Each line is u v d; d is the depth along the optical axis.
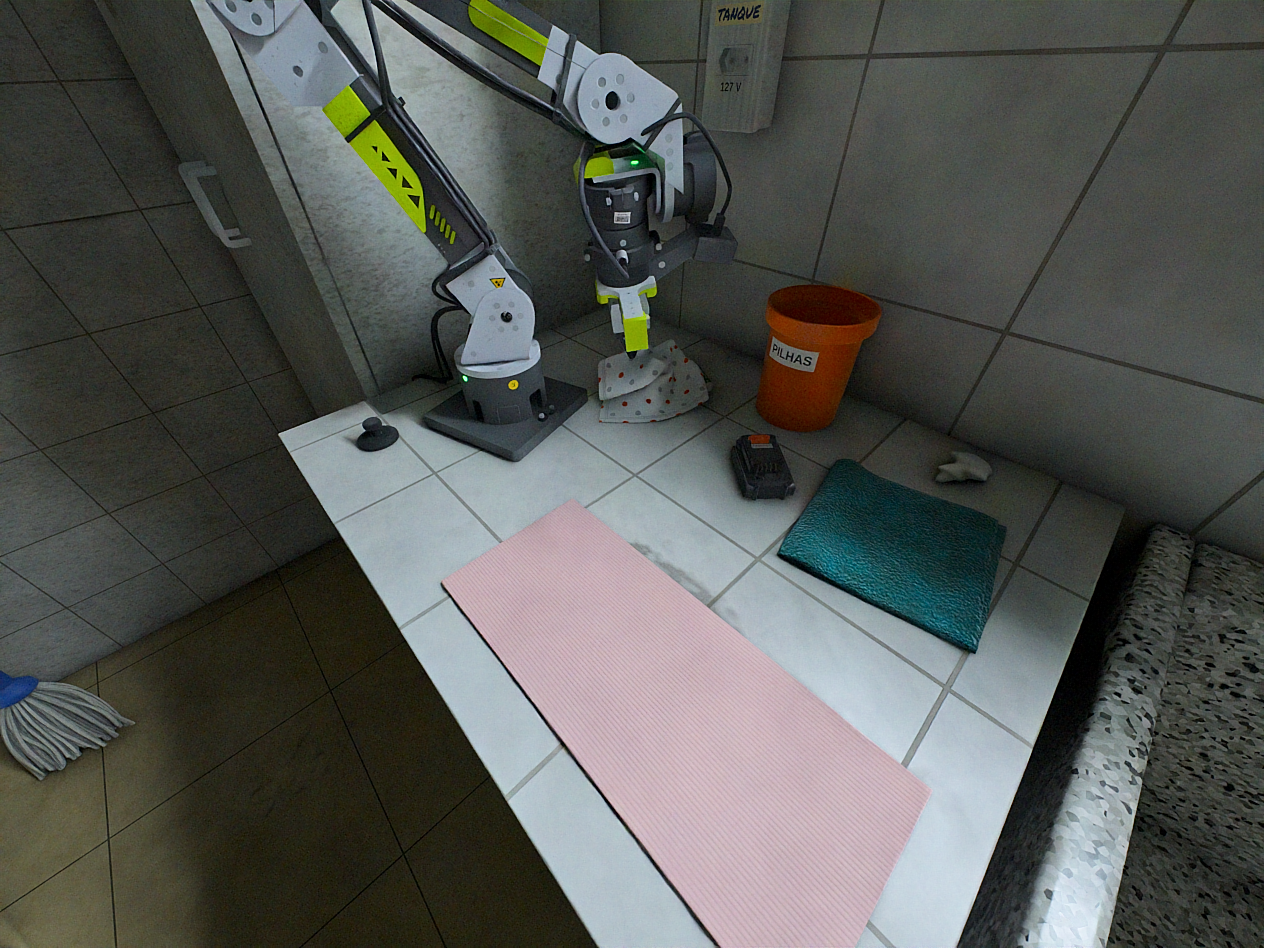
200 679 1.236
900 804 0.264
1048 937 0.226
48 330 0.940
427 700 1.180
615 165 0.422
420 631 0.356
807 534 0.403
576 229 0.724
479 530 0.432
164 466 1.176
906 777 0.274
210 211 0.695
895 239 0.474
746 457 0.465
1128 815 0.261
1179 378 0.374
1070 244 0.384
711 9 0.471
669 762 0.283
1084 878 0.241
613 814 0.267
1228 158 0.312
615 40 0.600
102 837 0.984
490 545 0.418
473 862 0.938
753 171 0.547
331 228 0.513
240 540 1.387
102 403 1.044
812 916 0.231
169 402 1.123
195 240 1.021
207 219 0.756
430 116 0.525
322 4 0.348
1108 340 0.394
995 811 0.263
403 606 0.373
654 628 0.349
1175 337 0.366
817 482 0.468
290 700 1.189
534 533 0.423
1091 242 0.375
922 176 0.435
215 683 1.227
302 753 1.096
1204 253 0.337
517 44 0.335
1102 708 0.304
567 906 0.886
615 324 0.495
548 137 0.627
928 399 0.521
